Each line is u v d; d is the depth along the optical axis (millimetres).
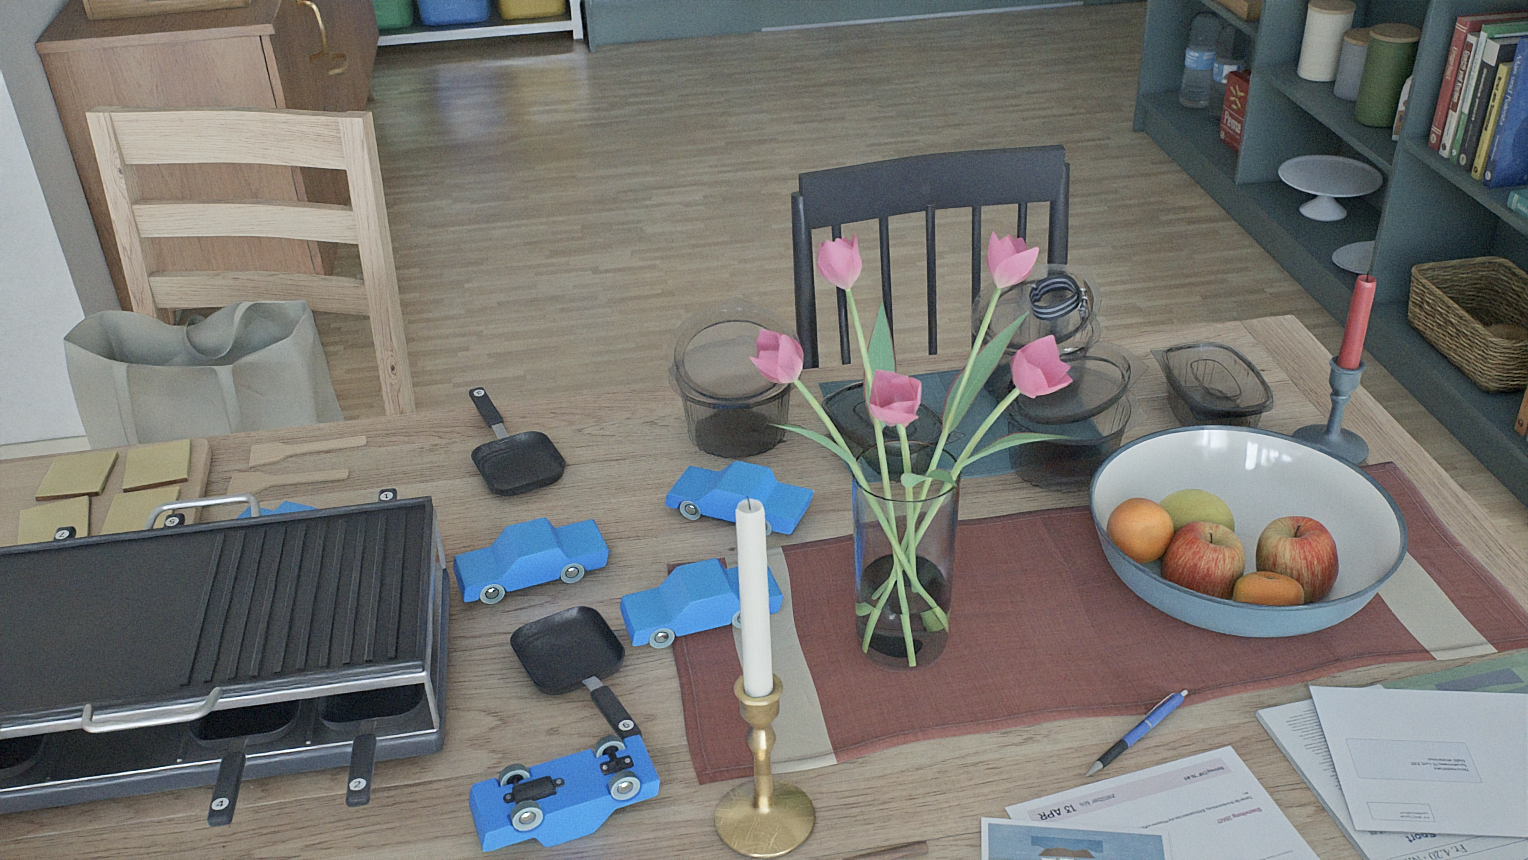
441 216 3925
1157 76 4170
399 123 4511
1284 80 3386
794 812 1167
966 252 3644
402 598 1251
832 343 3285
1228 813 1165
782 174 4087
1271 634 1284
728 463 1604
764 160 4174
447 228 3861
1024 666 1316
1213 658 1316
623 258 3678
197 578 1283
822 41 5031
